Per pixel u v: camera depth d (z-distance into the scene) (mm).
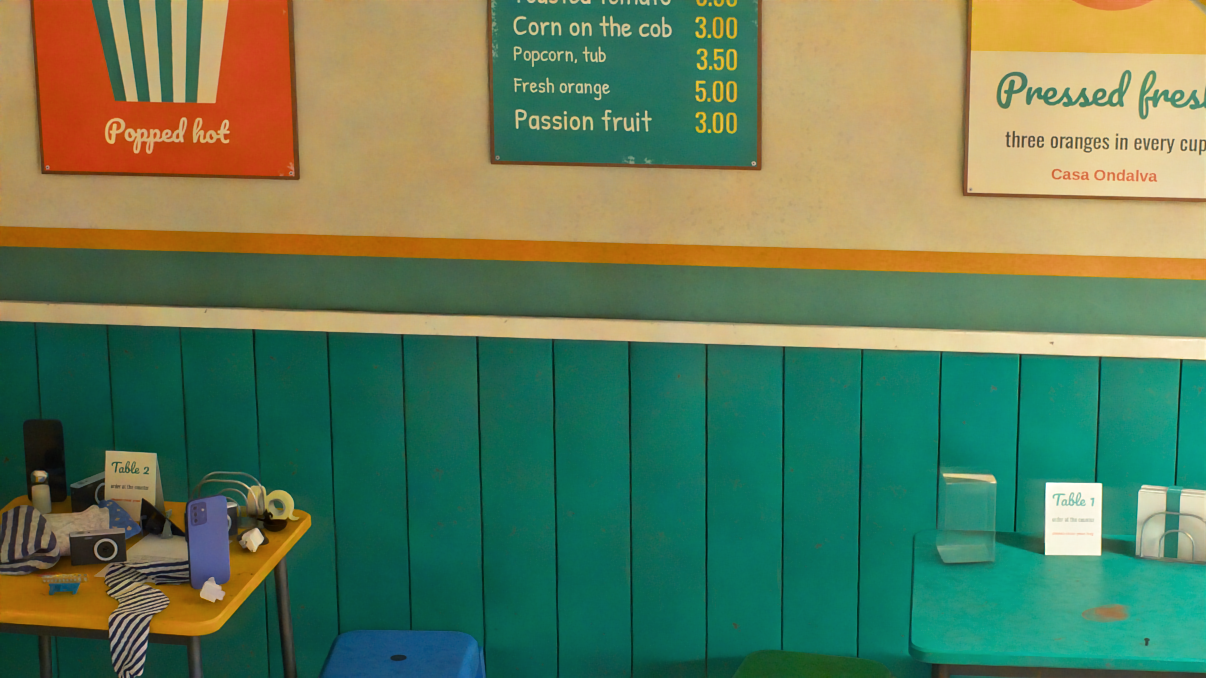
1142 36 5322
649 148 5520
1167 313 5470
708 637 5782
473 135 5579
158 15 5594
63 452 5584
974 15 5357
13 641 6018
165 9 5588
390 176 5627
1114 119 5372
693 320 5614
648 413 5670
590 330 5632
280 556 5351
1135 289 5466
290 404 5778
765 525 5698
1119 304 5479
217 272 5735
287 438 5799
